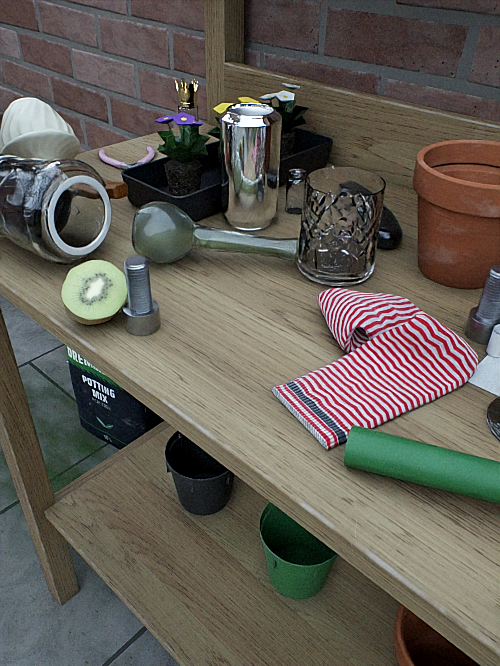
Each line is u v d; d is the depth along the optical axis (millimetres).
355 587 930
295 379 451
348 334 465
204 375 459
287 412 428
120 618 1176
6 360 840
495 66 706
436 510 361
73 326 508
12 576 1244
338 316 480
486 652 301
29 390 1709
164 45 1075
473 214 505
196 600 907
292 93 759
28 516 1041
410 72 781
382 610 901
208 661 836
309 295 557
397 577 326
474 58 719
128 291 485
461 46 723
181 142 651
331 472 383
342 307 483
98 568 947
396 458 362
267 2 886
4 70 1515
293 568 836
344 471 384
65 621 1169
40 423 1600
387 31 779
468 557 336
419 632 814
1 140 720
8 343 831
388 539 344
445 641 828
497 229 518
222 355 480
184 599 908
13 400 880
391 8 764
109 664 1107
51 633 1150
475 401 442
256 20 913
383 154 781
